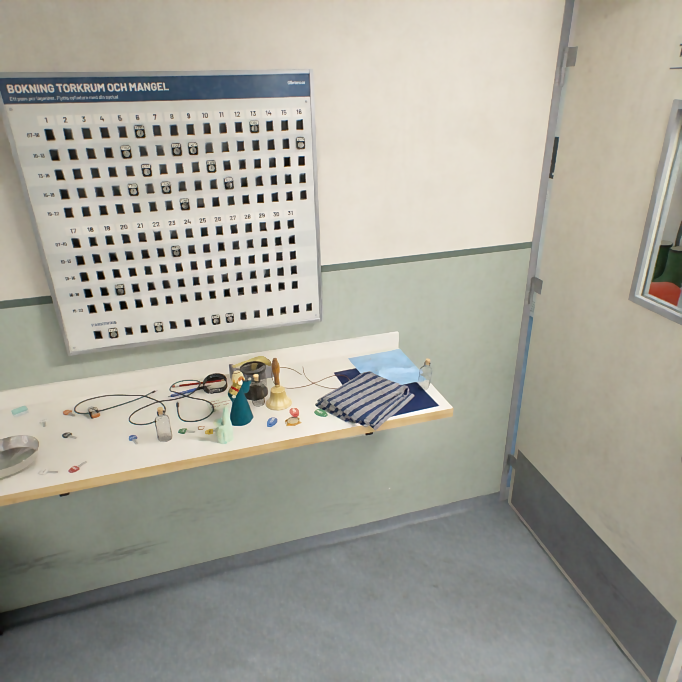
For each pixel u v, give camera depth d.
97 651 1.952
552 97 1.831
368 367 1.879
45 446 1.534
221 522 2.159
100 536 2.024
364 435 2.188
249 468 2.092
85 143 1.460
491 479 2.504
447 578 2.192
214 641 1.972
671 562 1.634
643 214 1.561
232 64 1.523
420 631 1.988
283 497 2.198
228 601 2.119
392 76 1.658
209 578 2.218
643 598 1.768
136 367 1.799
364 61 1.618
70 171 1.476
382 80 1.655
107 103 1.437
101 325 1.666
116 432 1.587
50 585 2.048
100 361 1.756
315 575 2.218
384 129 1.716
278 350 1.908
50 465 1.458
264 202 1.656
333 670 1.866
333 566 2.256
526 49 1.744
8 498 1.364
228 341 1.854
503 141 1.847
